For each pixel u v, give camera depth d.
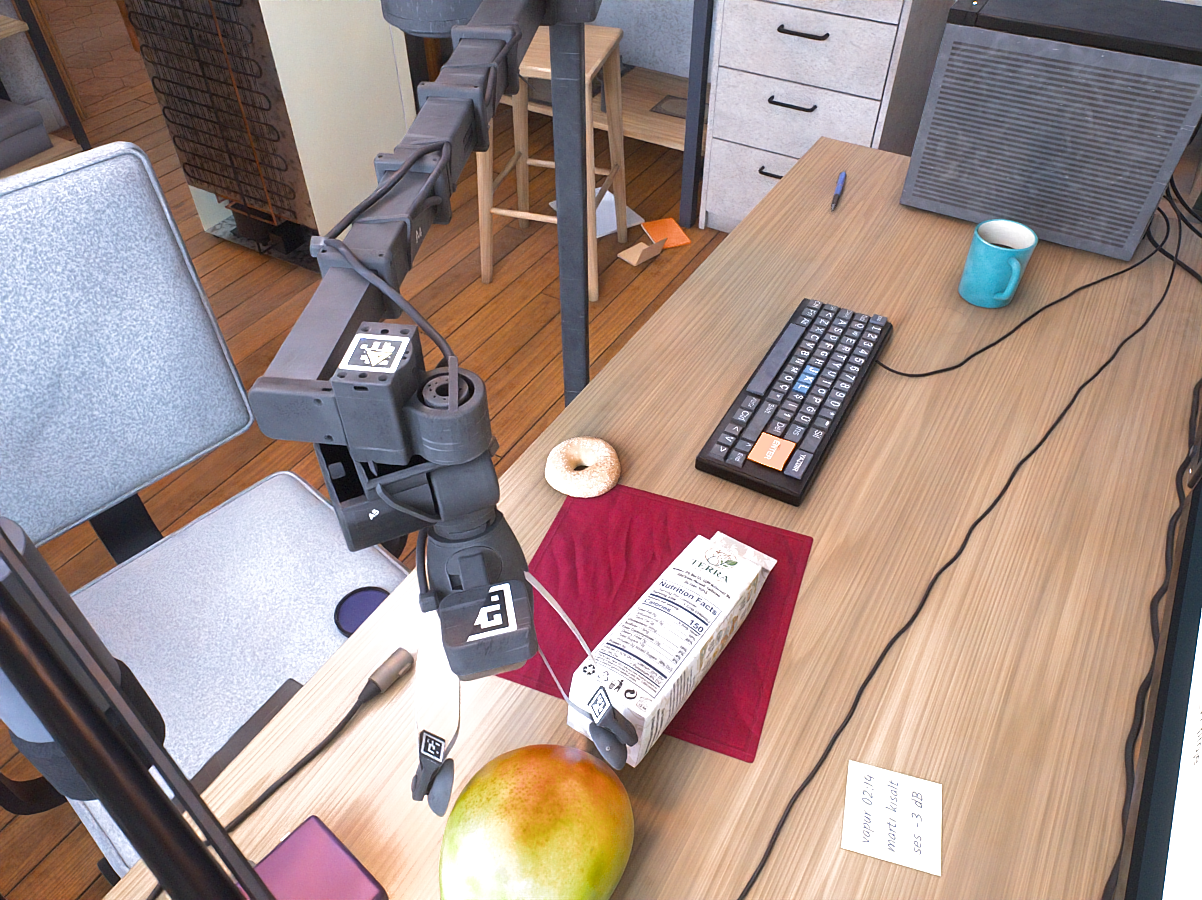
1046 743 0.774
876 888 0.688
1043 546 0.930
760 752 0.767
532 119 3.329
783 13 2.240
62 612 0.289
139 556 1.265
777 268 1.307
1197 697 0.557
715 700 0.801
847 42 2.202
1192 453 0.828
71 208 1.005
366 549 1.260
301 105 2.233
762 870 0.697
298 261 2.594
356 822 0.725
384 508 0.499
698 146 2.592
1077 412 1.079
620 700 0.687
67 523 1.161
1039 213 1.324
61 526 1.156
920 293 1.260
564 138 1.124
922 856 0.704
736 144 2.525
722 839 0.714
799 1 2.202
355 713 0.794
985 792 0.742
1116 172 1.239
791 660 0.832
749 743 0.772
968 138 1.311
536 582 0.600
